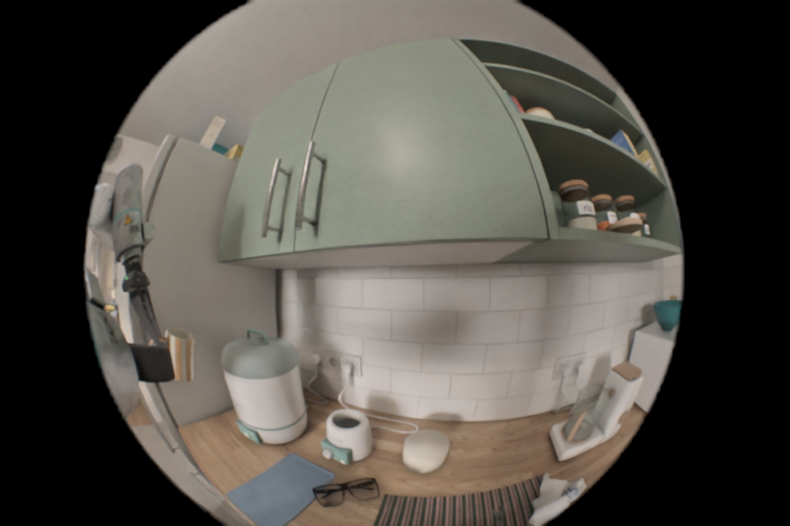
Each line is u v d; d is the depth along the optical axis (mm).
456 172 224
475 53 262
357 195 273
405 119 255
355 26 288
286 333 731
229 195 453
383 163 262
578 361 329
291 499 134
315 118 335
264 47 267
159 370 68
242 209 400
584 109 154
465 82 218
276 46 295
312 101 354
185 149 261
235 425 323
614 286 295
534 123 192
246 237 376
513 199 196
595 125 173
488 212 208
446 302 526
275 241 331
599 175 218
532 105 279
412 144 248
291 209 322
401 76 267
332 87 336
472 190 216
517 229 194
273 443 307
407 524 100
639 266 213
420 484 227
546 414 342
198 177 350
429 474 258
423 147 242
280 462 249
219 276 477
